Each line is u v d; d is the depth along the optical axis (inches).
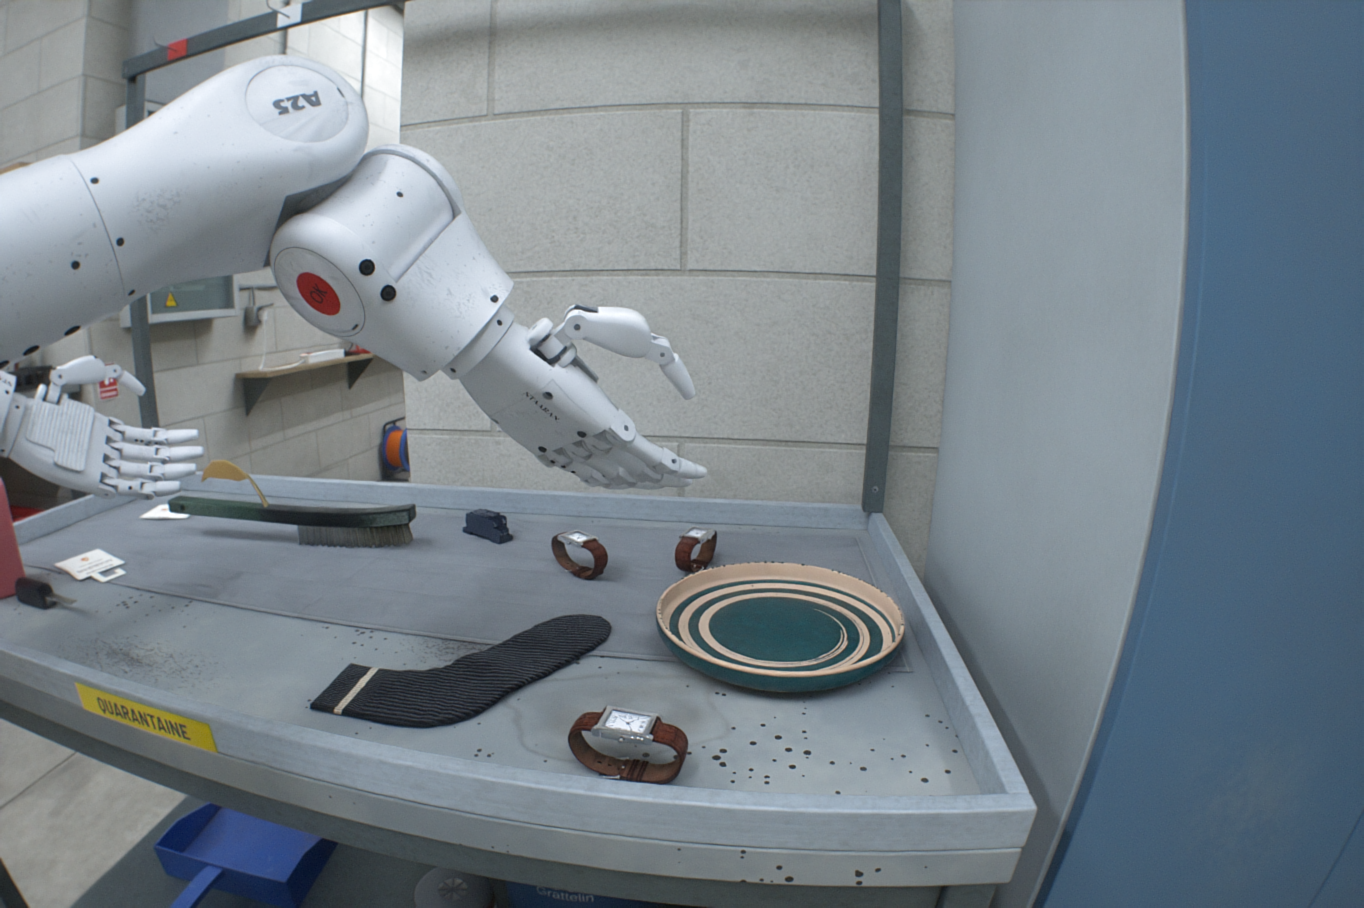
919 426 31.91
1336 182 10.08
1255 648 12.96
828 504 32.59
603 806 12.83
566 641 20.91
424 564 27.12
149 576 23.96
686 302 31.78
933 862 12.35
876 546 29.70
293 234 11.10
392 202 12.21
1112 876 15.10
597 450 16.59
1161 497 12.85
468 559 27.85
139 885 28.53
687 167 30.12
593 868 14.03
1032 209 19.81
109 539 27.74
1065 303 17.75
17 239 7.19
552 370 14.60
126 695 14.30
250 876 29.14
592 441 15.98
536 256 32.03
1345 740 13.24
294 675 18.20
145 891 28.25
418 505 34.98
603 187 30.80
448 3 29.03
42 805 40.59
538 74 29.65
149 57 28.81
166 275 10.16
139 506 33.17
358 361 131.40
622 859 13.19
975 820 11.96
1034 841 16.95
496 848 13.58
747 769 15.27
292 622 21.47
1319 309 10.86
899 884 12.60
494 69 29.78
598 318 14.25
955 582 28.03
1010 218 21.86
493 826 13.40
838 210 29.81
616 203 30.94
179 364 85.00
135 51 64.44
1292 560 12.31
